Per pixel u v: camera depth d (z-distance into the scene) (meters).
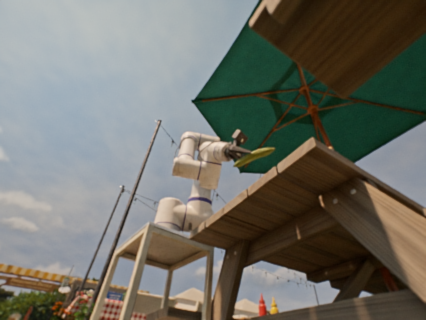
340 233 0.930
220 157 1.108
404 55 1.815
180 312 0.956
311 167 0.648
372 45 0.295
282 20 0.241
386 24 0.278
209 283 1.045
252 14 1.596
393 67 1.909
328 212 0.736
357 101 2.231
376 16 0.272
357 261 1.099
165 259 1.342
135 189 2.248
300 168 0.653
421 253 0.466
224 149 1.096
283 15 0.238
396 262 0.495
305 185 0.709
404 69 1.890
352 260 1.121
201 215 1.342
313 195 0.746
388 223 0.538
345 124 2.424
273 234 0.914
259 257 0.932
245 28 1.663
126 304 0.800
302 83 2.297
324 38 0.292
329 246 1.026
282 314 0.728
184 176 1.158
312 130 2.581
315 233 0.754
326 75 0.327
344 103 2.322
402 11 0.268
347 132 2.456
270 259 1.174
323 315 0.618
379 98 2.169
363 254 1.071
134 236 1.115
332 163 0.632
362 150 2.499
